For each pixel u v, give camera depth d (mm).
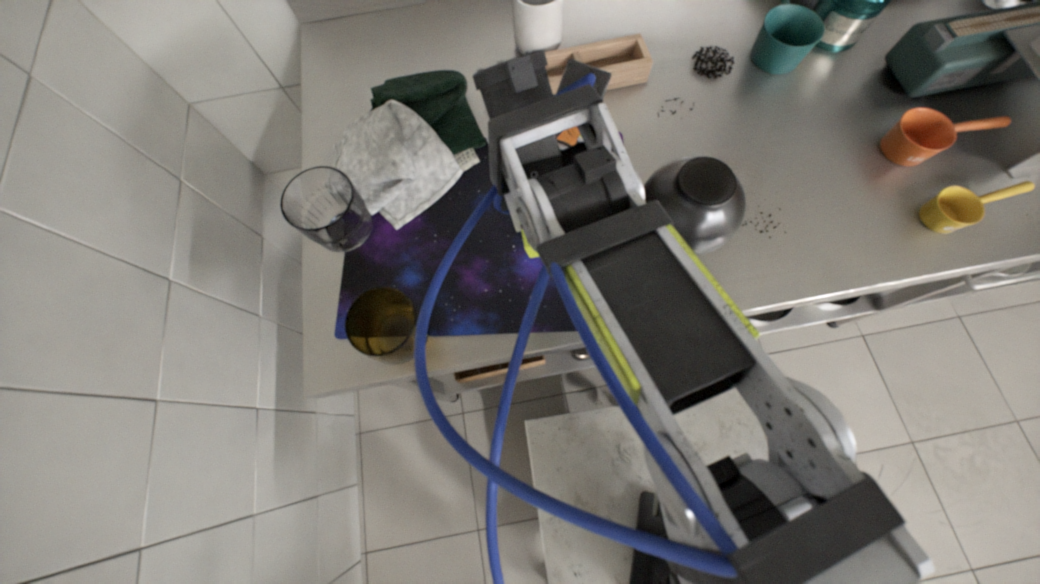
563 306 545
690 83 661
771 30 669
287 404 1016
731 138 624
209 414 767
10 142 531
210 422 766
